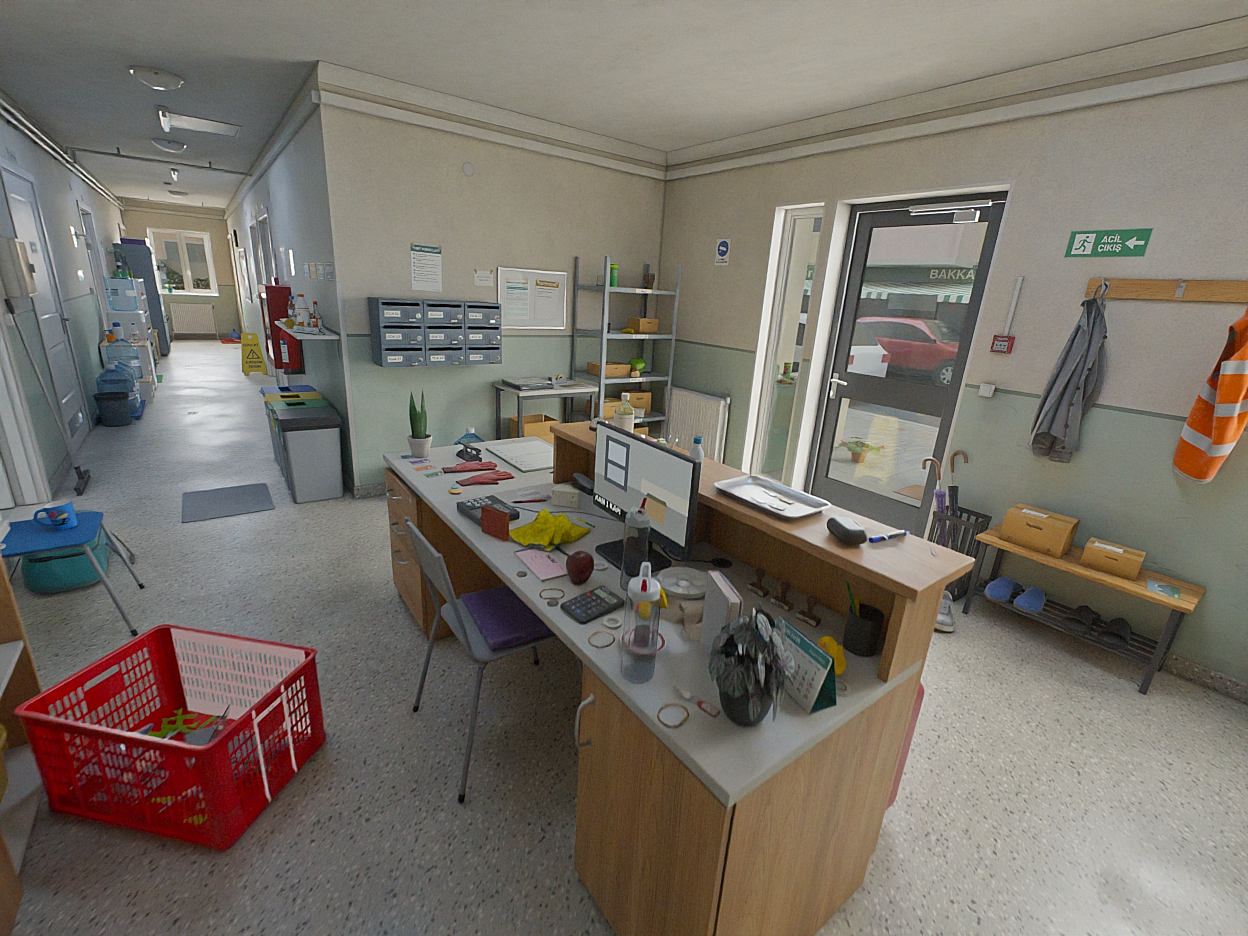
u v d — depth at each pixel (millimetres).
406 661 2323
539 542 1732
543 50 2801
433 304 3928
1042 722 2204
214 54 3131
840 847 1341
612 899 1318
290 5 2496
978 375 3060
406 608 2695
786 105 3364
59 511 2270
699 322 4716
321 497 3903
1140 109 2413
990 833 1718
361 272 3604
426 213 3740
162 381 7493
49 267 4656
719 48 2653
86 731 1477
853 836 1377
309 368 4979
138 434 5136
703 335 4699
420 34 2707
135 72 3429
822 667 1106
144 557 3008
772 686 999
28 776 1607
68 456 4223
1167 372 2455
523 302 4324
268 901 1408
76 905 1373
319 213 3684
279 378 7229
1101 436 2669
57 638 2327
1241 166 2206
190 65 3328
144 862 1481
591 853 1376
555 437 2279
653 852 1142
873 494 3859
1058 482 2831
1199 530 2441
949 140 3021
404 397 3989
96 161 6827
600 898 1370
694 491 1450
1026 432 2914
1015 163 2798
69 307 5128
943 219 3272
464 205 3873
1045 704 2308
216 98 3951
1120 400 2595
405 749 1889
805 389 3963
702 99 3352
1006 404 2971
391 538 2685
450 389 4176
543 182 4167
